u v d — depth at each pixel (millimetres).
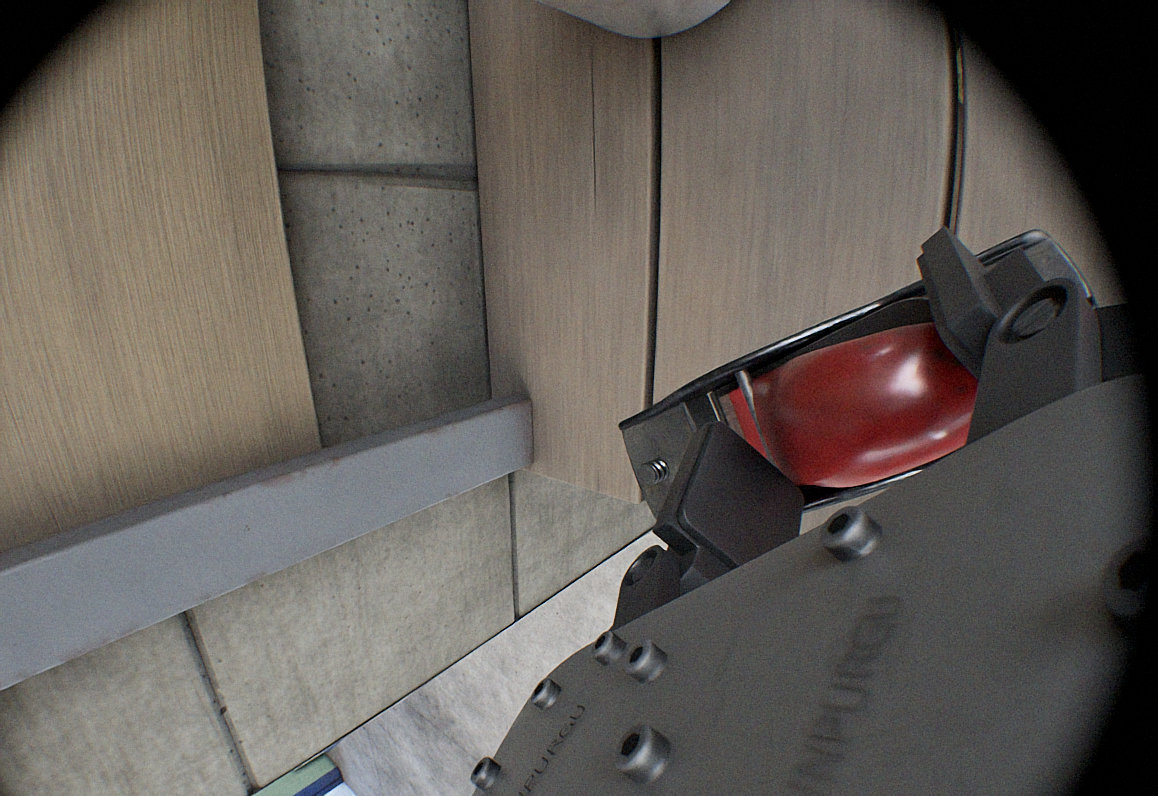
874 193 174
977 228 156
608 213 247
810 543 54
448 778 2593
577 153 247
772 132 189
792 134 185
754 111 190
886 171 169
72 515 183
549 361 299
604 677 70
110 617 182
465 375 328
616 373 271
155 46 161
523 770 69
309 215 238
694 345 239
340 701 319
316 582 288
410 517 324
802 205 191
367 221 259
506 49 253
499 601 404
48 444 172
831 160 179
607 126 232
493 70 262
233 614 258
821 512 223
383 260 270
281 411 232
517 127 264
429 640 361
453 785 2580
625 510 508
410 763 2881
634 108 221
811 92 175
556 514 431
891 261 177
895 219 172
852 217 181
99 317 175
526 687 1868
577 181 252
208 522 201
